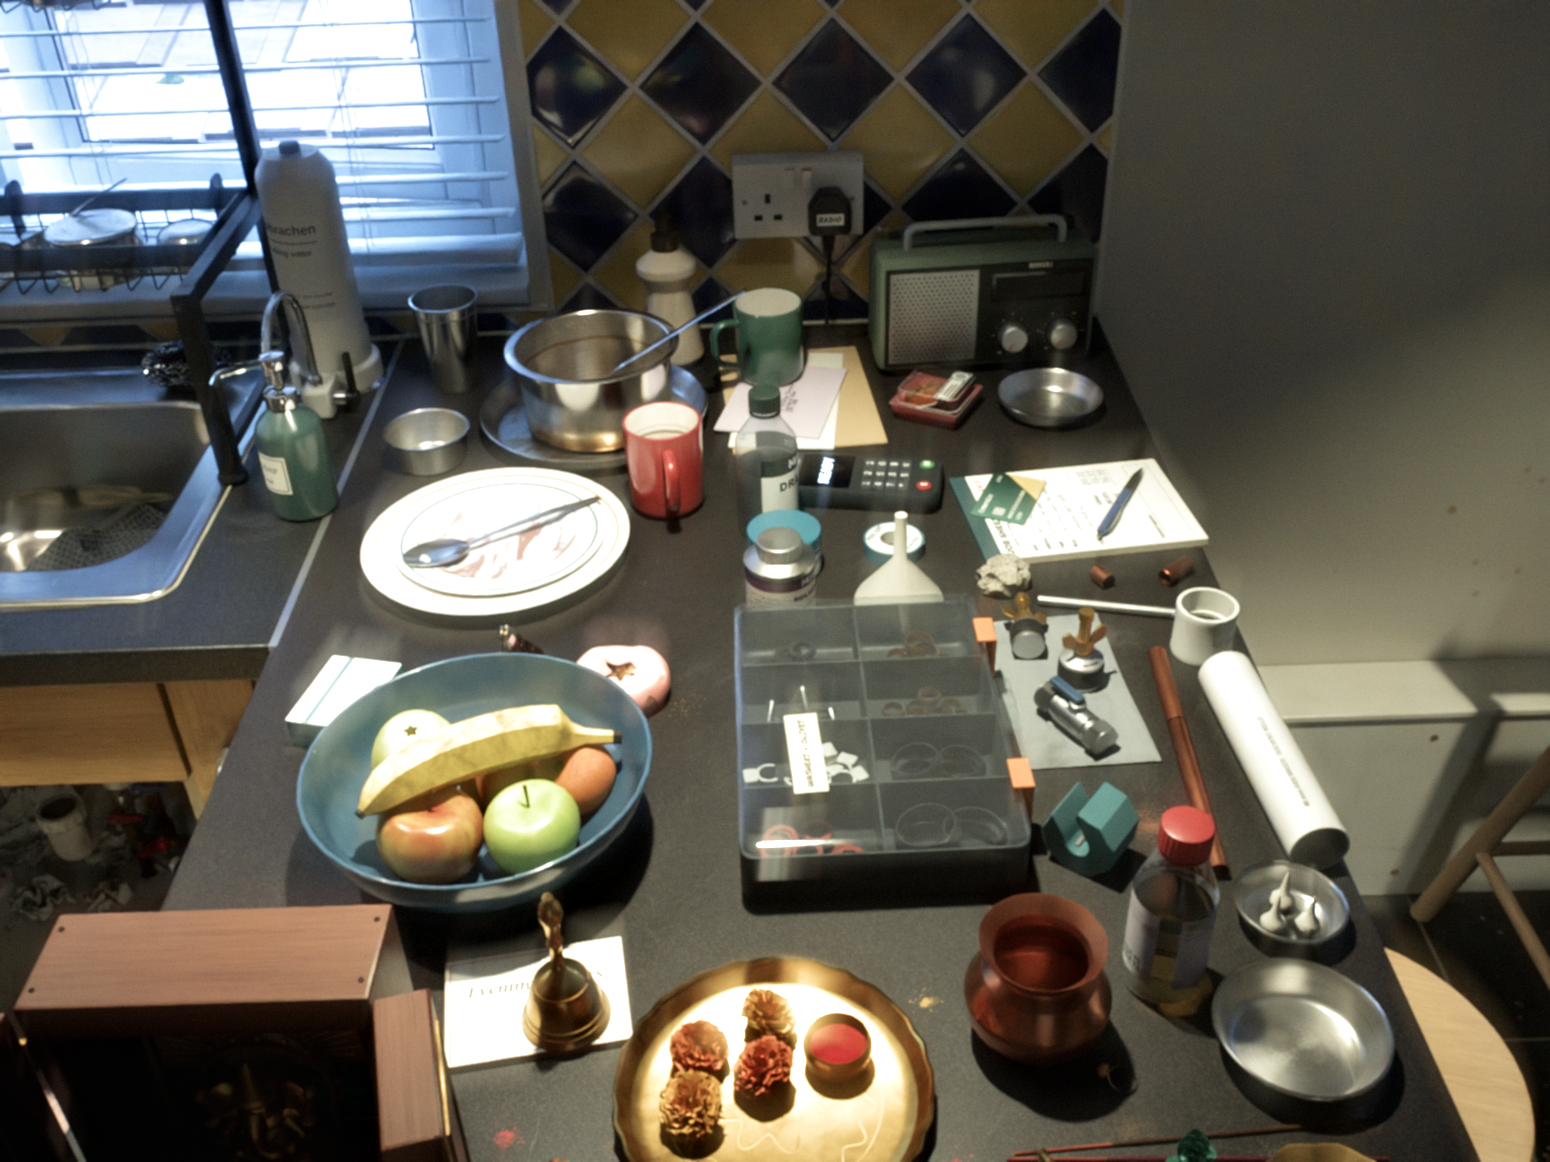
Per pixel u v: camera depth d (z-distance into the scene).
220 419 1.495
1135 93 1.665
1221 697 1.166
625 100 1.653
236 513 1.493
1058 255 1.621
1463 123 1.690
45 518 1.763
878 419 1.607
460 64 1.780
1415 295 1.809
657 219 1.636
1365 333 1.836
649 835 1.105
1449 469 1.949
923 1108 0.894
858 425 1.597
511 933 1.030
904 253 1.627
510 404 1.657
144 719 1.370
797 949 1.011
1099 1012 0.901
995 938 0.921
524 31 1.609
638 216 1.730
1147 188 1.727
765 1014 0.937
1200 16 1.618
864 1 1.596
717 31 1.612
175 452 1.722
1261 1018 0.952
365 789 1.030
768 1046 0.910
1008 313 1.650
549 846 1.037
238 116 1.596
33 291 1.798
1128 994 0.972
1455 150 1.707
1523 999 2.080
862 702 1.179
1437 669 2.109
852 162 1.662
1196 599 1.265
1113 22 1.613
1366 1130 0.885
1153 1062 0.929
